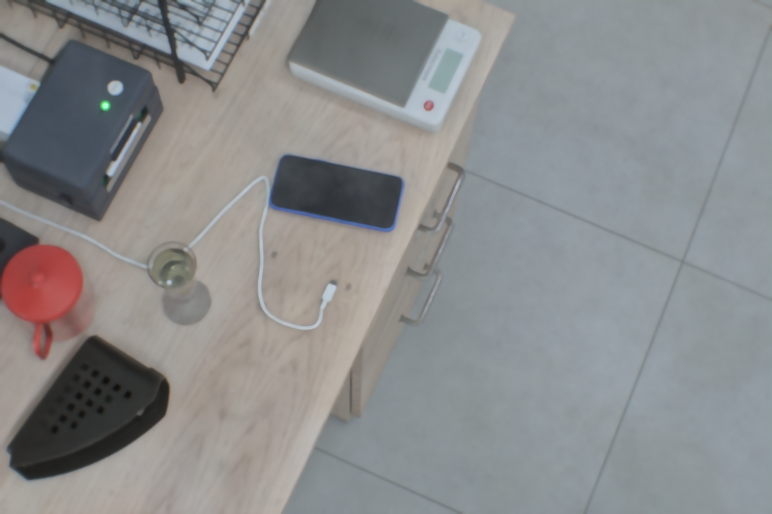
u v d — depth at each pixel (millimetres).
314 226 1510
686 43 2458
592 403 2211
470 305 2268
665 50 2452
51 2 1580
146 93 1469
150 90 1478
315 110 1562
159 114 1543
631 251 2309
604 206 2338
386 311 1801
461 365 2231
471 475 2165
